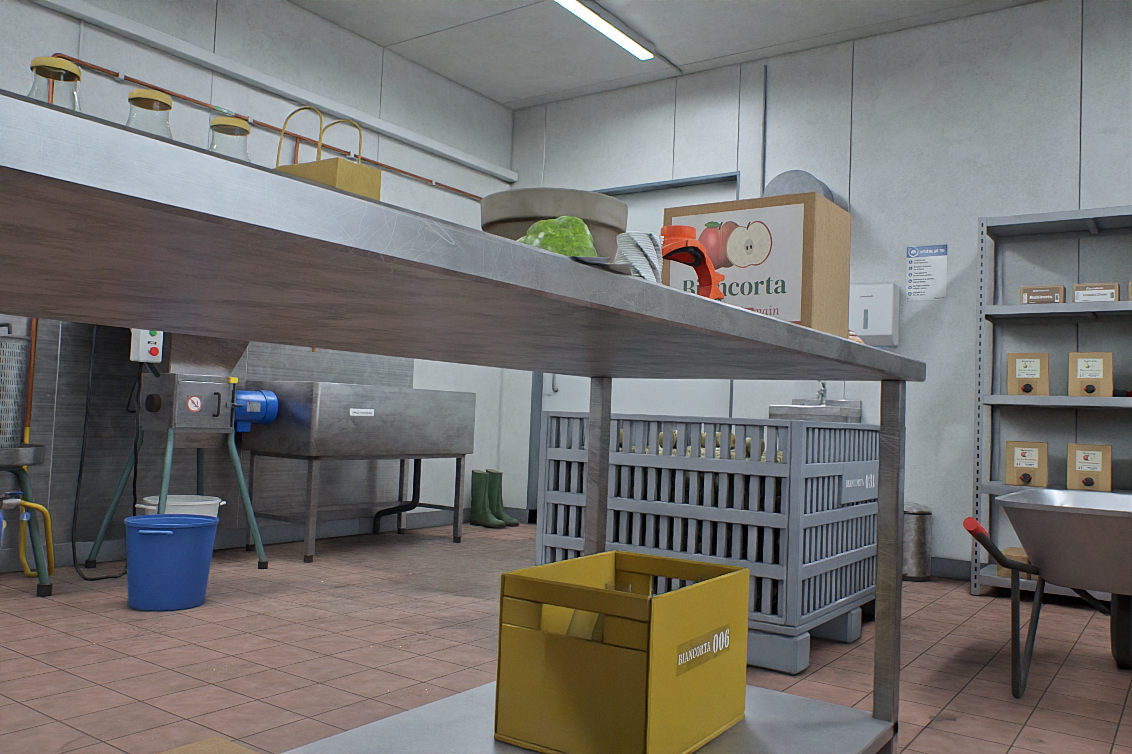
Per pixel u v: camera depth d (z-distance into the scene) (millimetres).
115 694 2314
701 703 1553
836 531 3089
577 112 6314
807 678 2727
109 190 453
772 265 1603
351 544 5024
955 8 4767
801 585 2773
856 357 1438
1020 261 4628
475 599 3680
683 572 1798
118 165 457
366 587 3834
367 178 1343
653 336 1075
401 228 619
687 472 3049
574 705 1467
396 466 5703
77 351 4079
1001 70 4738
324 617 3256
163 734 2051
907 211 4971
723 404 5657
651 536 3056
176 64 4466
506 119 6586
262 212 527
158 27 4388
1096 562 2502
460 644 2956
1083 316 4442
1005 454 4612
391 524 5665
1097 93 4476
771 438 2832
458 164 6164
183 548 3266
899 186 5004
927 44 4965
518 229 1420
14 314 1138
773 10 4877
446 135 6064
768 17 4963
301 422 4405
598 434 2162
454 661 2752
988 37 4786
